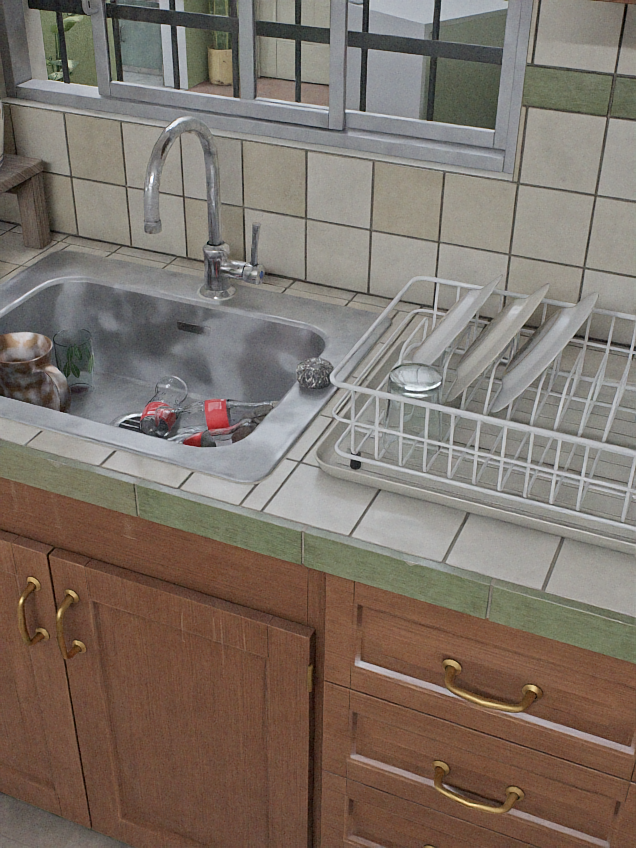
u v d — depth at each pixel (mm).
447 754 1341
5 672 1647
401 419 1224
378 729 1371
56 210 1885
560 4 1382
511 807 1302
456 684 1275
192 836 1678
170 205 1782
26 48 1832
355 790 1445
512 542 1196
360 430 1340
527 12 1434
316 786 1509
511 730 1269
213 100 1700
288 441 1352
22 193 1798
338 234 1682
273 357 1669
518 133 1489
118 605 1450
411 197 1600
